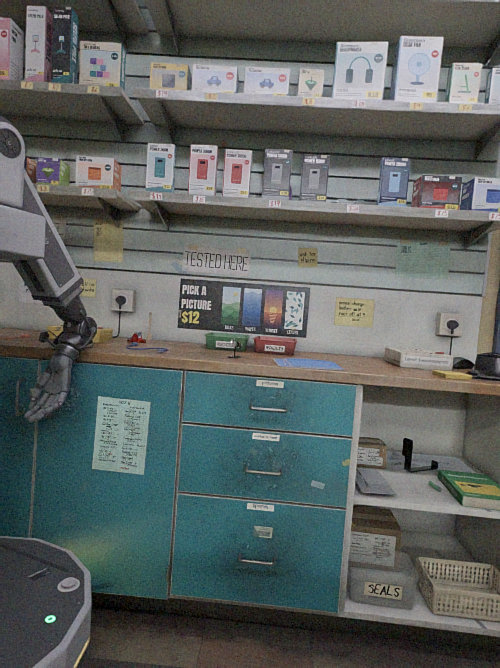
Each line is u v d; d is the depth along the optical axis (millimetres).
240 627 1296
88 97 1530
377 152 1682
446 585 1412
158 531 1252
